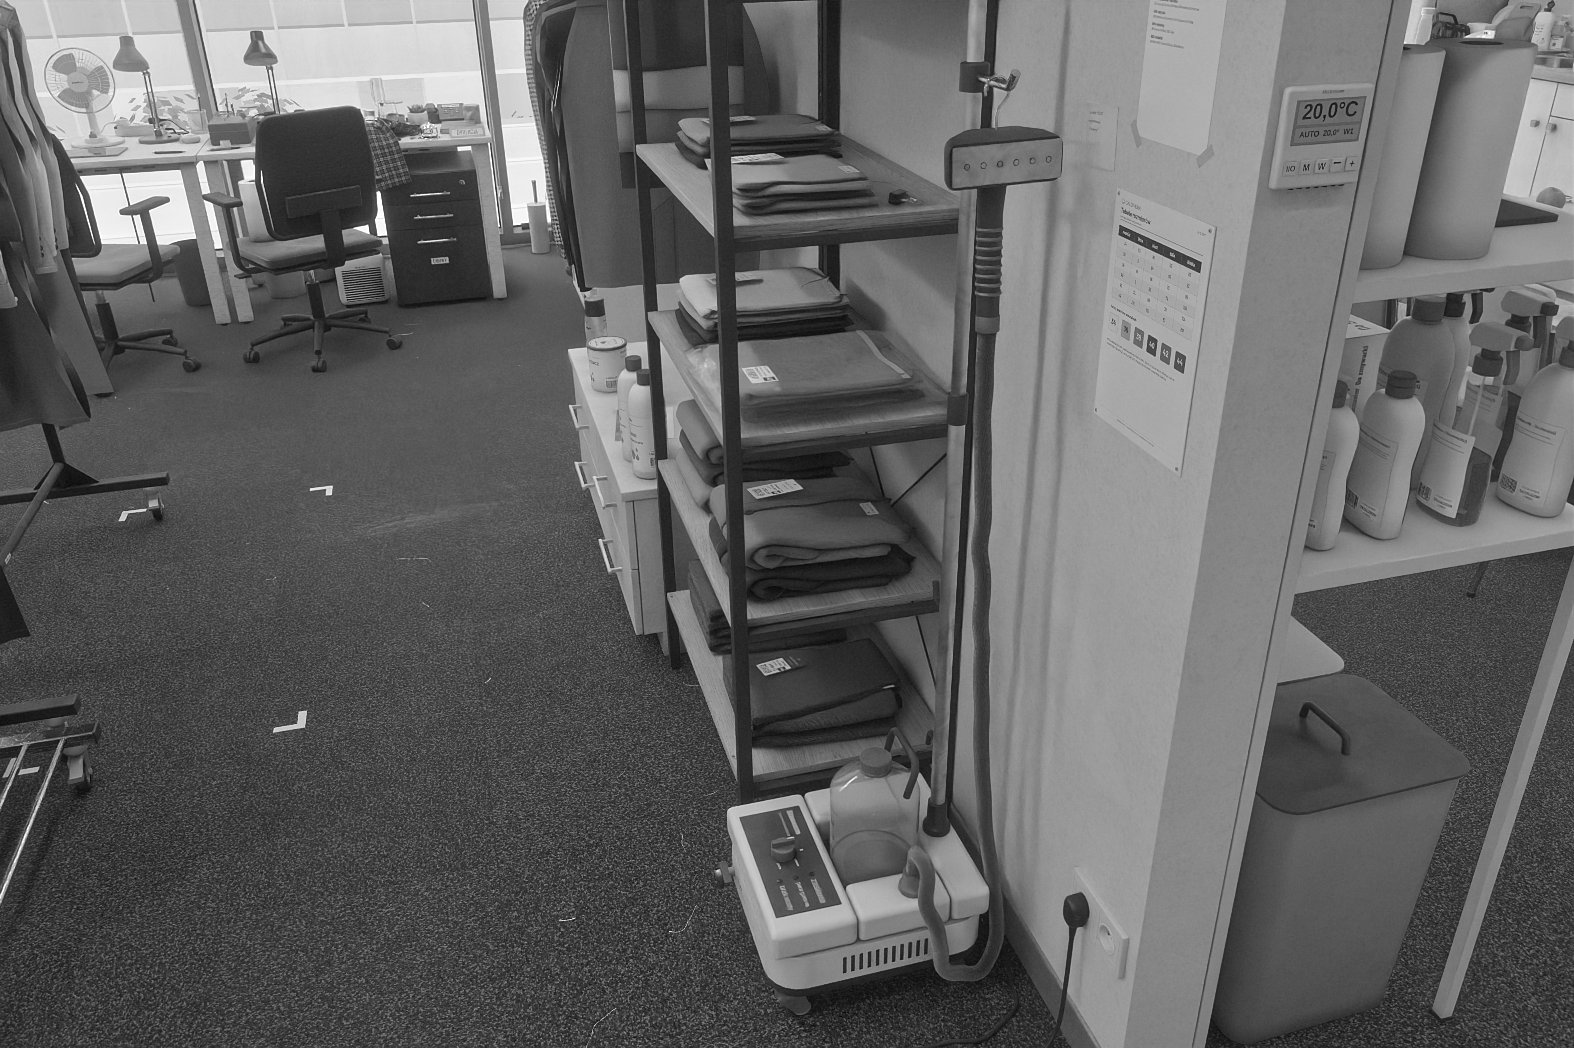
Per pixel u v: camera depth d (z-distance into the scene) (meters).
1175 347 1.439
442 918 2.275
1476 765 2.622
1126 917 1.763
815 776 2.307
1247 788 1.654
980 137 1.521
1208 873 1.709
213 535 3.660
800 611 2.153
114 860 2.426
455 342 5.207
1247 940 1.901
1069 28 1.578
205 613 3.260
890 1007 2.078
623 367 3.373
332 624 3.201
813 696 2.401
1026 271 1.791
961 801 2.368
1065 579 1.805
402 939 2.230
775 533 2.160
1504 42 1.360
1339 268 1.329
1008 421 1.922
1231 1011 1.981
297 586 3.381
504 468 4.055
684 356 2.326
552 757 2.694
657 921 2.260
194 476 4.036
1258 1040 1.999
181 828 2.506
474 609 3.257
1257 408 1.381
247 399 4.650
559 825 2.497
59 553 3.573
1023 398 1.859
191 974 2.165
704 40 2.500
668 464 2.710
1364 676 2.921
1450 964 1.993
